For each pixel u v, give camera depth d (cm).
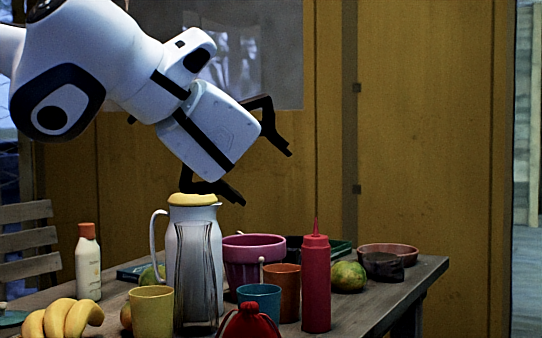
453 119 285.9
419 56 289.3
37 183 380.7
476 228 286.0
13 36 88.2
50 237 234.2
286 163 318.8
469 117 283.2
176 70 83.7
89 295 150.9
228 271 150.0
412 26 289.5
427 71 288.5
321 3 305.5
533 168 660.7
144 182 352.1
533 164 660.4
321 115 309.7
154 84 82.7
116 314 143.5
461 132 285.0
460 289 290.9
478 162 283.3
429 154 291.1
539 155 659.8
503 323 286.4
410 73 291.4
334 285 157.3
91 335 130.6
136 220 356.4
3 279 218.3
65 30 77.1
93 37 78.1
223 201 334.2
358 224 306.5
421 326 188.0
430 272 175.4
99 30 78.2
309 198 315.6
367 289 160.2
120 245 362.1
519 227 665.3
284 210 321.2
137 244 357.5
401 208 297.9
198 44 84.1
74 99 80.0
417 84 290.6
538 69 651.4
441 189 290.4
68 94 79.5
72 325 114.0
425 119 290.5
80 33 77.5
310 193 315.3
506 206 281.7
